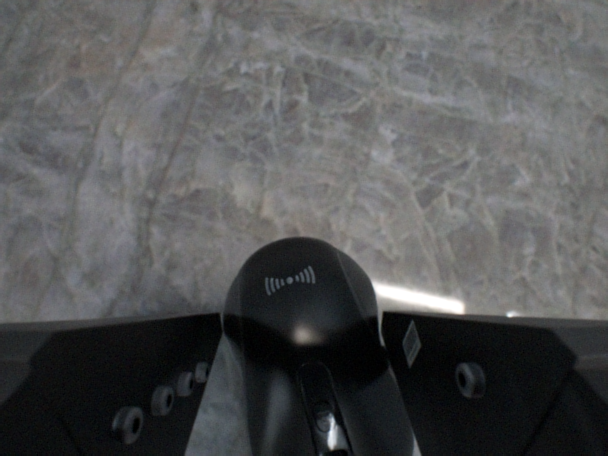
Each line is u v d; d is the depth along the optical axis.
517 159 0.151
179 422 0.084
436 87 0.156
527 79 0.157
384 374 0.112
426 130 0.153
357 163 0.151
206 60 0.160
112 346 0.055
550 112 0.154
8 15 0.165
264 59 0.159
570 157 0.151
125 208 0.149
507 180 0.150
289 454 0.107
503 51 0.159
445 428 0.072
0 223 0.149
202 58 0.160
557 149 0.152
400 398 0.114
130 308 0.143
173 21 0.163
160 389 0.071
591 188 0.149
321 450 0.106
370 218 0.148
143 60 0.160
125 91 0.158
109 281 0.145
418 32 0.161
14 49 0.162
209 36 0.161
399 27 0.161
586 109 0.154
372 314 0.122
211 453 0.135
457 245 0.146
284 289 0.113
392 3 0.163
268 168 0.151
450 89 0.156
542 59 0.158
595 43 0.159
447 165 0.151
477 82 0.157
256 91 0.157
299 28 0.161
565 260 0.144
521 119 0.154
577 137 0.152
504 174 0.150
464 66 0.158
